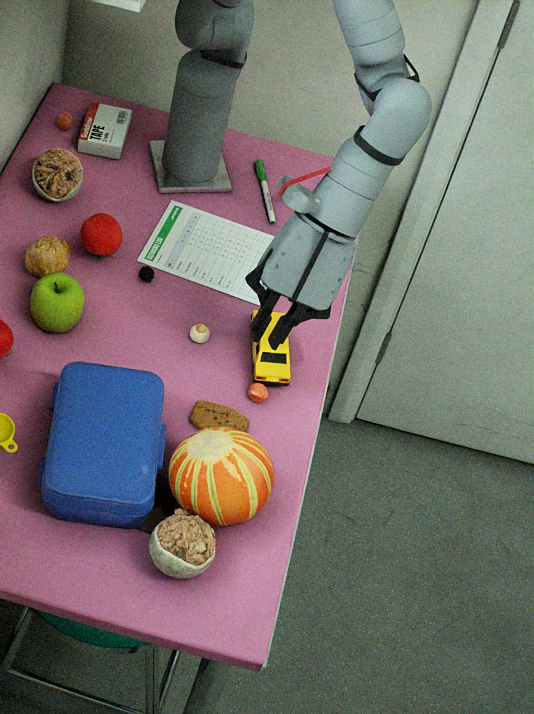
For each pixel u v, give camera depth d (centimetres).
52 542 137.4
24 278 166.7
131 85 205.2
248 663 131.8
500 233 211.8
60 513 138.0
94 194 181.8
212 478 136.8
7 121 177.7
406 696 208.8
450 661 215.8
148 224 179.4
